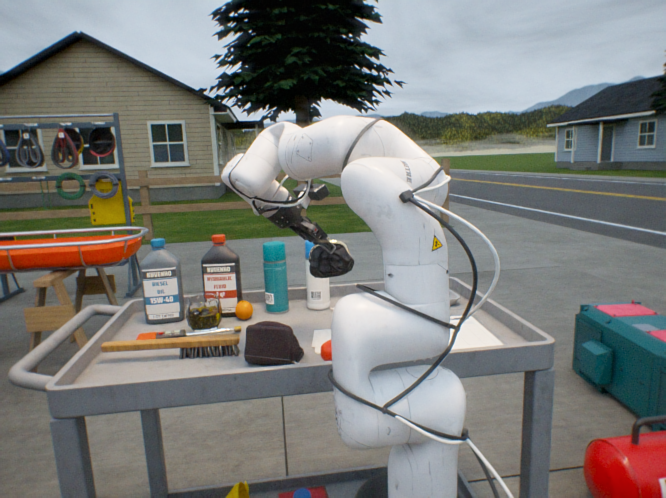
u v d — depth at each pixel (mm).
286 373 882
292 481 1534
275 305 1307
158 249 1240
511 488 1722
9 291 4515
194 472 1875
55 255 2672
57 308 2631
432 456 596
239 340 1044
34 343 2679
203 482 1814
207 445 2051
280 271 1294
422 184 639
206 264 1267
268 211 982
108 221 4545
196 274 5213
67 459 857
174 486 1798
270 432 2132
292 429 2149
